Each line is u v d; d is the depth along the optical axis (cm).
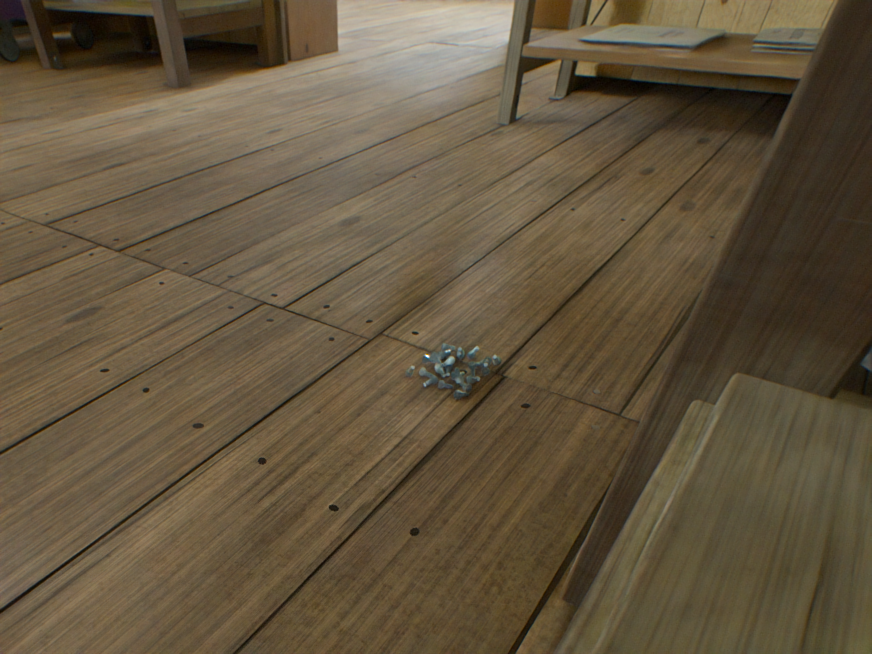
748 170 119.1
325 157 132.0
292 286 85.4
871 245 21.6
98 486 55.5
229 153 135.9
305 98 176.9
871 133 19.9
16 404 65.4
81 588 47.1
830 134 20.5
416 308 79.9
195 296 83.8
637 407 62.7
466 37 259.6
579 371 67.9
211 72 211.7
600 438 59.2
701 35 131.5
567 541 49.7
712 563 18.8
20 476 56.9
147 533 51.1
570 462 56.7
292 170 125.5
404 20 308.9
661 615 17.4
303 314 79.5
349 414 62.9
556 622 43.9
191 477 56.2
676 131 141.0
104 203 113.2
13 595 46.7
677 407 29.9
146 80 202.9
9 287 87.3
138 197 115.1
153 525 51.8
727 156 126.1
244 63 224.2
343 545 50.3
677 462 25.6
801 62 113.1
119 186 120.3
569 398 64.5
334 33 234.2
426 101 170.3
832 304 23.4
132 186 120.0
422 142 139.2
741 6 143.4
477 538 50.0
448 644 42.7
